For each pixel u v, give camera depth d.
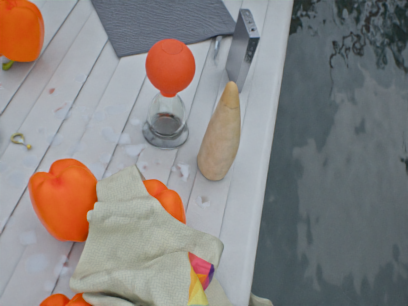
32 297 0.393
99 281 0.309
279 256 1.543
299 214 1.658
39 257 0.415
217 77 0.600
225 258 0.443
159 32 0.630
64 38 0.603
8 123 0.506
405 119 2.048
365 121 2.002
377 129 1.983
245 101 0.576
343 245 1.605
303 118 1.961
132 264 0.354
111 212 0.337
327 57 2.239
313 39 2.313
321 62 2.209
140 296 0.310
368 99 2.094
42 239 0.426
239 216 0.475
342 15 2.485
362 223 1.673
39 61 0.571
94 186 0.388
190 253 0.353
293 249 1.567
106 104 0.540
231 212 0.476
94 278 0.311
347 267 1.554
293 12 2.433
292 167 1.788
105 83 0.564
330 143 1.894
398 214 1.721
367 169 1.835
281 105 1.991
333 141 1.903
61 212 0.366
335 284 1.510
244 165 0.517
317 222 1.648
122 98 0.549
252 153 0.530
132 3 0.660
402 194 1.782
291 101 2.015
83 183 0.376
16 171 0.467
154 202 0.350
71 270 0.415
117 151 0.504
